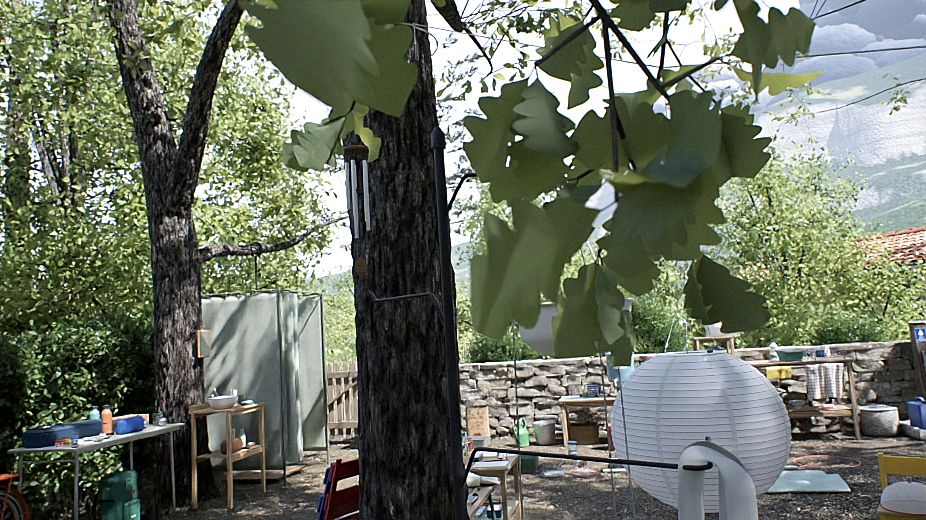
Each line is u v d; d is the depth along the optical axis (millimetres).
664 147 391
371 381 2426
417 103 2617
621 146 599
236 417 6363
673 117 581
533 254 421
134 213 7333
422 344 2471
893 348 7282
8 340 5006
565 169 615
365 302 2481
